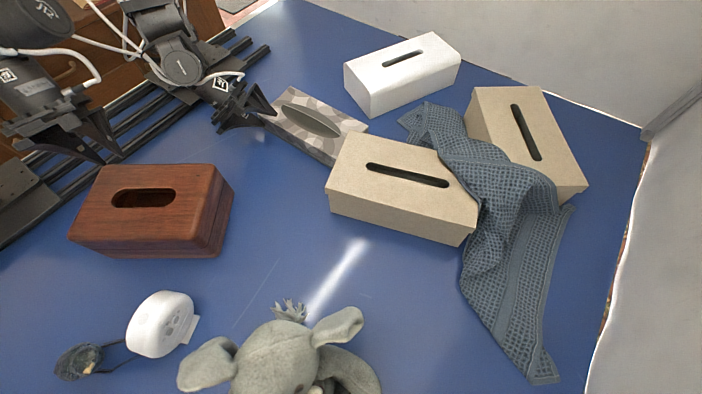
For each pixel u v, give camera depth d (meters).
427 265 0.532
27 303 0.507
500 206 0.482
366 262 0.536
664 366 0.341
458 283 0.515
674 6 0.524
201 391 0.440
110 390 0.442
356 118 0.718
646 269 0.457
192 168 0.518
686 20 0.529
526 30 0.684
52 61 1.012
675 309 0.377
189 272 0.531
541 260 0.530
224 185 0.559
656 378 0.342
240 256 0.545
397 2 0.818
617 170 0.630
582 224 0.568
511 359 0.448
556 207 0.520
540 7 0.637
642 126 0.687
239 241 0.560
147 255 0.521
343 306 0.498
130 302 0.506
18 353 0.469
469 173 0.494
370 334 0.476
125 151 0.654
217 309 0.498
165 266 0.537
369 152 0.540
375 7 0.869
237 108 0.540
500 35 0.723
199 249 0.494
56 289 0.519
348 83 0.733
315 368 0.317
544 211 0.538
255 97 0.605
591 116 0.711
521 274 0.518
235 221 0.581
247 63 0.790
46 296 0.513
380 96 0.666
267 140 0.686
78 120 0.360
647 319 0.407
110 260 0.544
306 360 0.307
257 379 0.284
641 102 0.655
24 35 0.314
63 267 0.539
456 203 0.487
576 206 0.588
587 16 0.602
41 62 0.992
